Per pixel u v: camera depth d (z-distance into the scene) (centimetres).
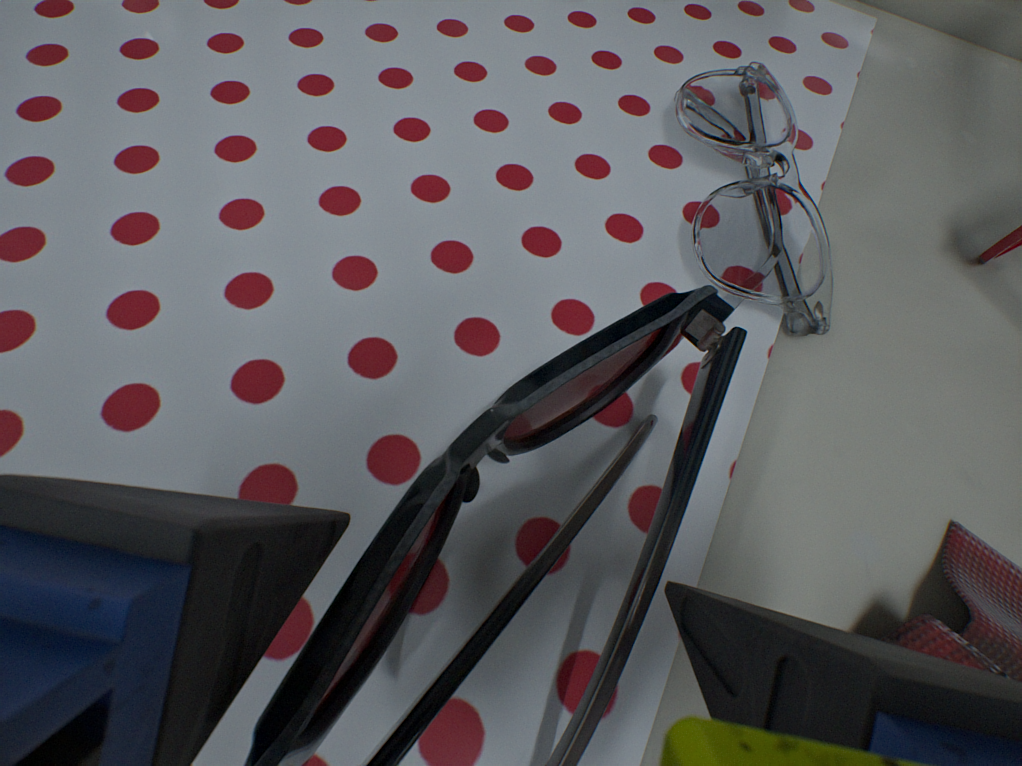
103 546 5.1
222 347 15.2
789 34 26.7
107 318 15.3
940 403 17.0
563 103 22.1
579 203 19.4
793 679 6.4
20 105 18.9
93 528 5.1
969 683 5.2
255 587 6.7
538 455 14.6
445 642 12.2
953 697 5.0
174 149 18.6
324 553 9.7
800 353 17.4
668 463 14.9
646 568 10.2
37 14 21.4
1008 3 27.1
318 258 17.0
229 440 13.9
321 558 9.4
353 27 23.2
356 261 17.1
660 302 12.1
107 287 15.7
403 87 21.6
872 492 15.3
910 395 17.1
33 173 17.5
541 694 11.9
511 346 16.2
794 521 14.6
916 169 22.7
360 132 20.0
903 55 27.1
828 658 5.8
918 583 14.2
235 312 15.8
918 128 24.2
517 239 18.3
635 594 10.1
